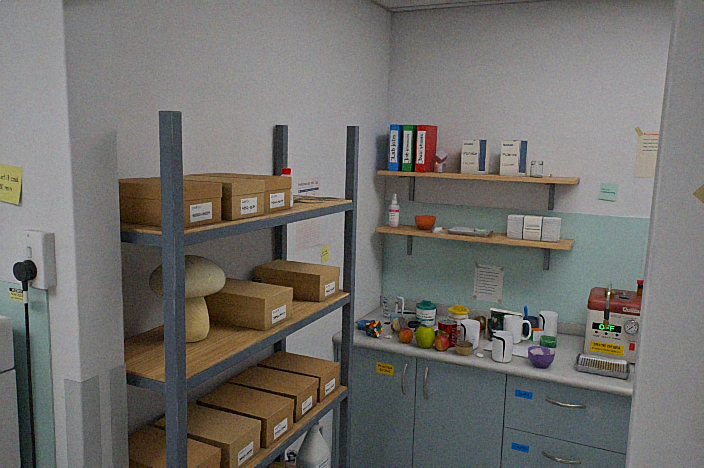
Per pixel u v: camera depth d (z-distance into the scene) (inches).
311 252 101.73
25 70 46.68
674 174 28.74
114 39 60.01
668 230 29.15
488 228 121.17
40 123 46.75
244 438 65.41
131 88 62.53
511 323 109.50
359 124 114.86
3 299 51.06
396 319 113.81
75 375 48.81
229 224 58.08
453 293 126.11
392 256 130.98
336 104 105.32
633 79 106.99
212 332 66.62
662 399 30.26
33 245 47.17
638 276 110.55
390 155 119.53
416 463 108.95
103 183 48.93
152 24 64.42
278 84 87.82
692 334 29.30
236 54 78.12
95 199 48.35
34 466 49.47
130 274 64.67
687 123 28.25
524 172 111.41
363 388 111.65
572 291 115.83
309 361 86.80
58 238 47.59
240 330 67.54
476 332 105.93
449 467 106.26
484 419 102.32
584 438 95.62
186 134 70.75
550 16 111.44
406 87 124.93
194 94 71.42
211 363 57.52
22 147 47.97
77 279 47.46
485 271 122.51
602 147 110.52
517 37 114.36
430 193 125.67
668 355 29.88
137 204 54.96
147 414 69.03
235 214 59.66
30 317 49.89
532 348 100.99
